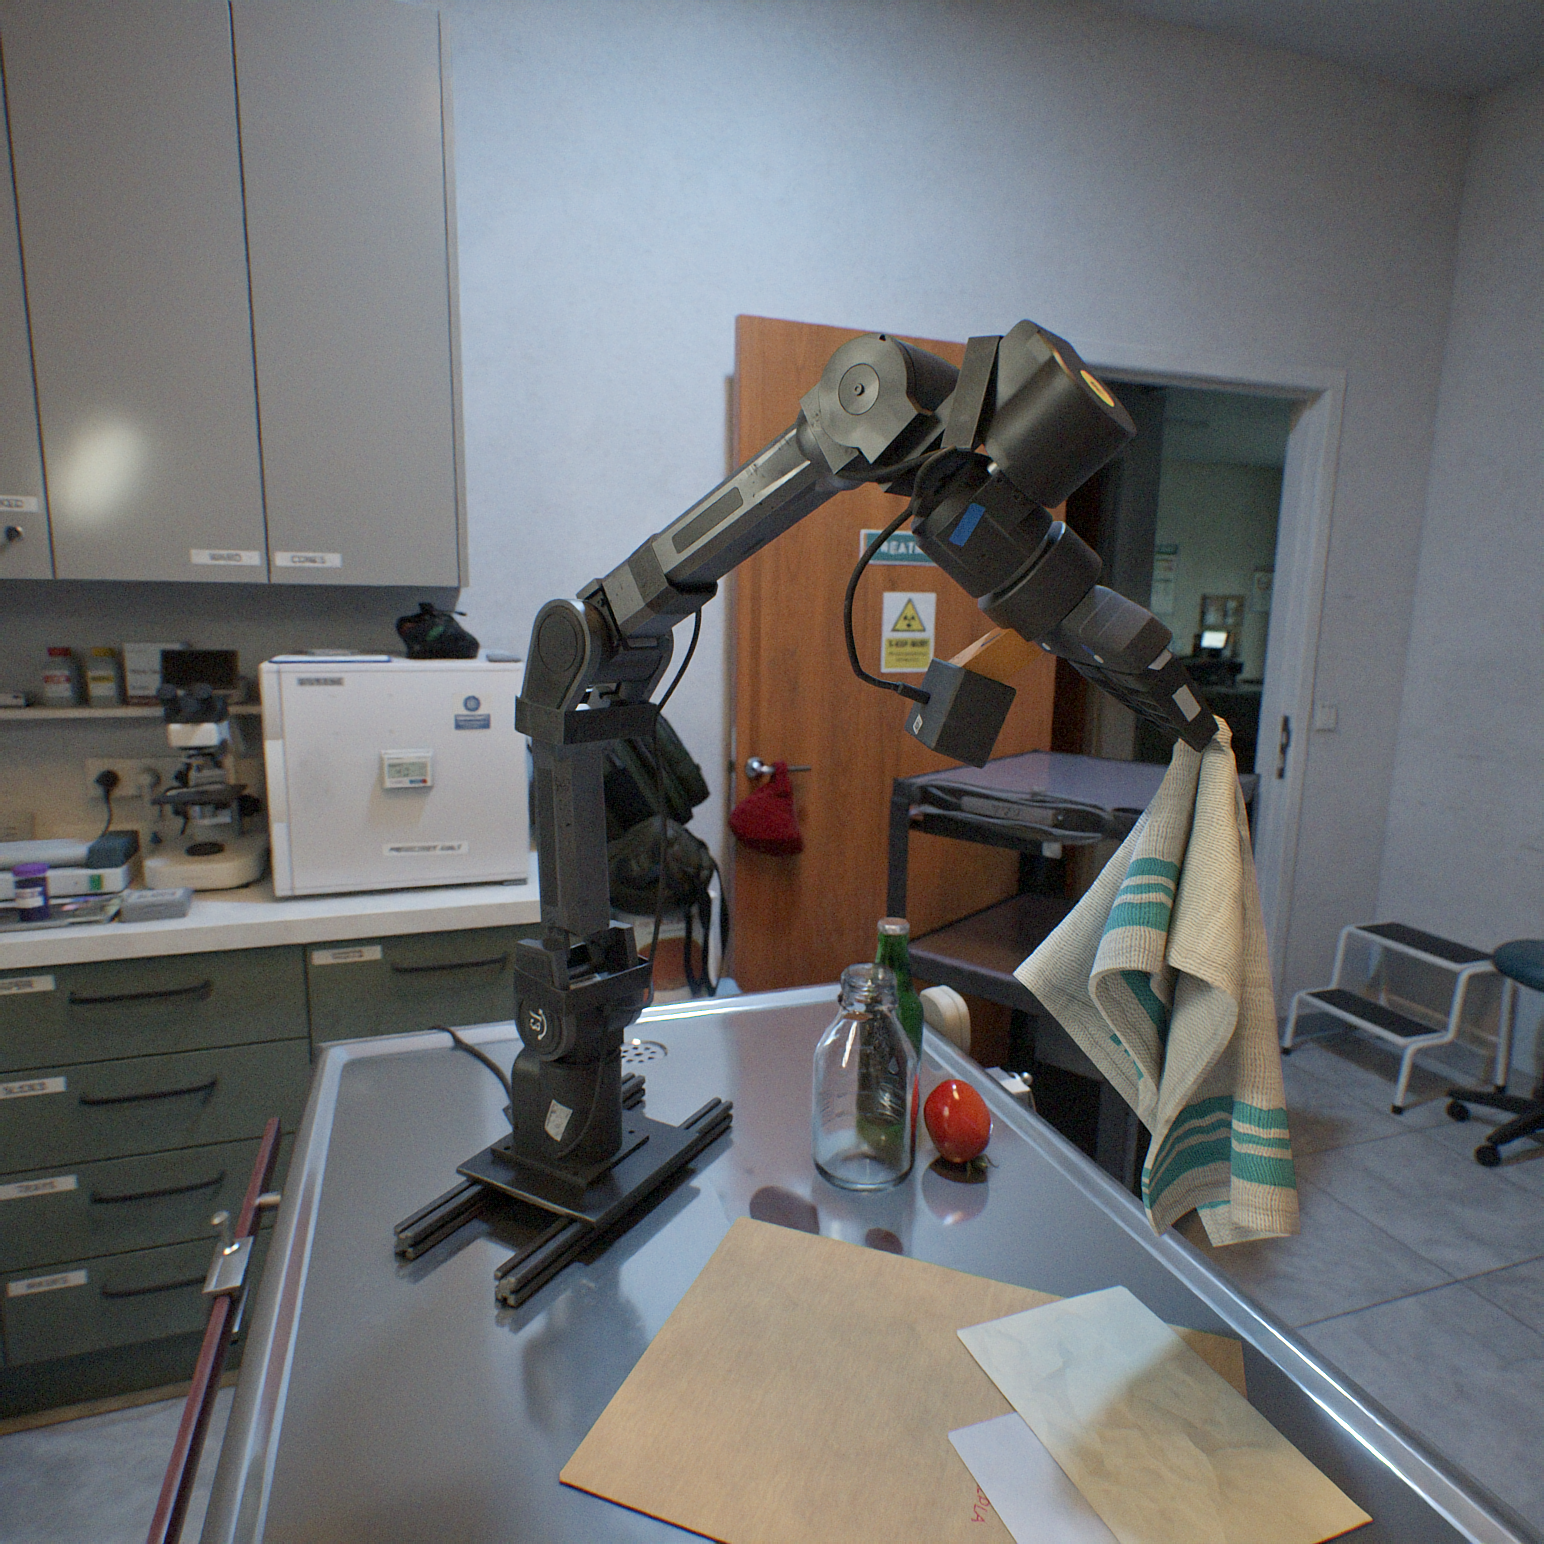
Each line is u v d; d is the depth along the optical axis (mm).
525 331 2255
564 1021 735
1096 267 2698
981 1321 657
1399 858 3361
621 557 2408
